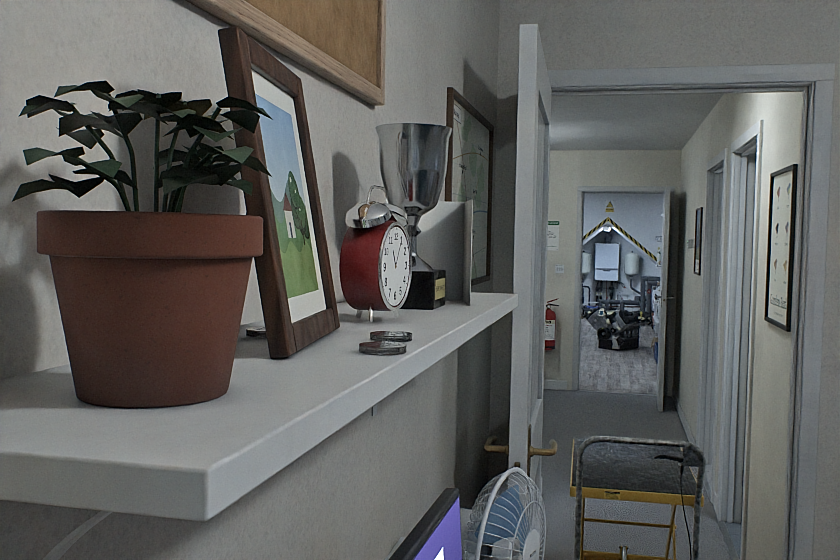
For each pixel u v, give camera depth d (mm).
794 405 2496
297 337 641
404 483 1562
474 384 2345
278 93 726
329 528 1143
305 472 1045
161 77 686
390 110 1385
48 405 438
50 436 373
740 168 4306
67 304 433
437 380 1835
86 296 423
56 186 402
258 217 465
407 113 1498
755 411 3484
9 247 519
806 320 2426
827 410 2436
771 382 3162
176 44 708
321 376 545
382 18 1252
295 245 704
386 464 1430
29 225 536
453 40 1894
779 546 2925
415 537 969
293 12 928
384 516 1427
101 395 434
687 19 2472
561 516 4444
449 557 1090
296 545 1022
